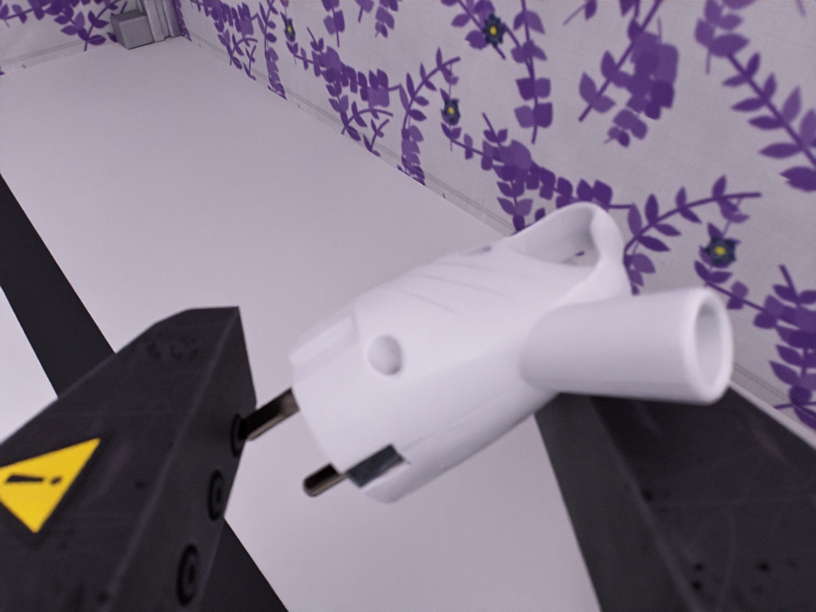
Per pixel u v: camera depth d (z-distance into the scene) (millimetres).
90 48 544
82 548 61
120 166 401
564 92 271
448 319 84
